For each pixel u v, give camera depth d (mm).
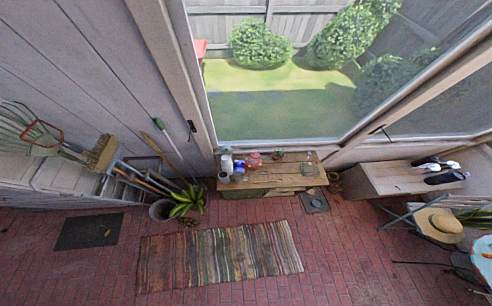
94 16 461
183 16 489
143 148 1262
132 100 775
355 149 1441
